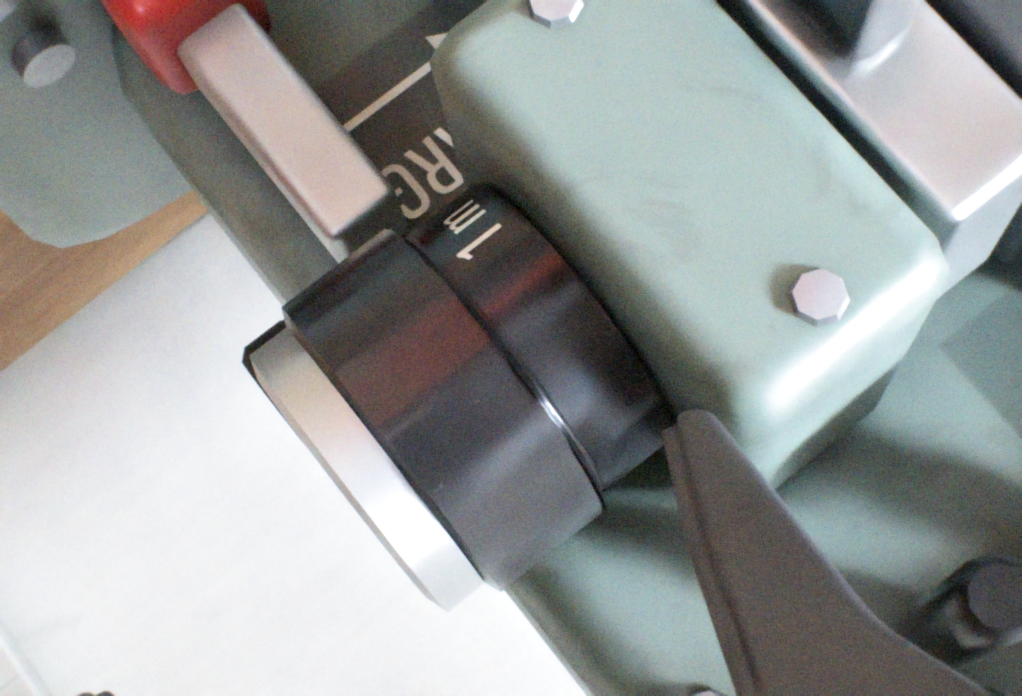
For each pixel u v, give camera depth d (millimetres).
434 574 203
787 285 190
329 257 265
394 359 198
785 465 226
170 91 277
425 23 273
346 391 198
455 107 205
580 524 215
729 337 189
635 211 194
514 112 199
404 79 271
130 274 495
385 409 196
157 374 486
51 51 280
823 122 197
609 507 249
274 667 462
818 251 191
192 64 242
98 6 285
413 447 196
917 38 205
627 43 200
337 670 459
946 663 222
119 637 469
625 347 202
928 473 247
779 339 188
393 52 272
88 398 487
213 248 494
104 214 344
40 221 336
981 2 210
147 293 493
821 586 77
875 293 189
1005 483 245
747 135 195
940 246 207
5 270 432
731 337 189
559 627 252
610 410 204
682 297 191
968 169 200
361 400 197
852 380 200
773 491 87
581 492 206
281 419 478
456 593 209
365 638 460
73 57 285
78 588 474
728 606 80
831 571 78
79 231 346
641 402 205
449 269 204
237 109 239
